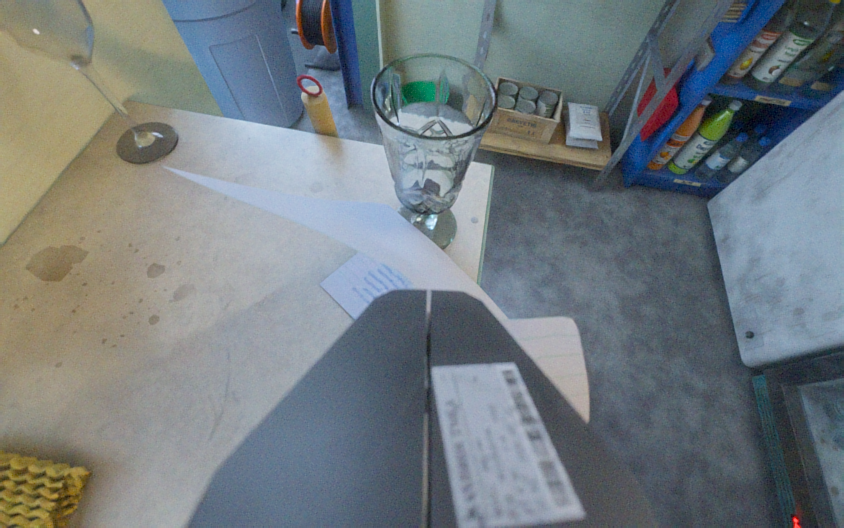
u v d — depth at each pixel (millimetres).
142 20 411
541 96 1446
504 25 1366
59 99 343
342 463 60
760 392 1183
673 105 1269
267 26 1278
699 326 1332
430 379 79
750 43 1072
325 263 329
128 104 402
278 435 64
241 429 264
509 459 62
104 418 262
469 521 53
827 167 1070
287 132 398
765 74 1128
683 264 1450
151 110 400
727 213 1423
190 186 358
